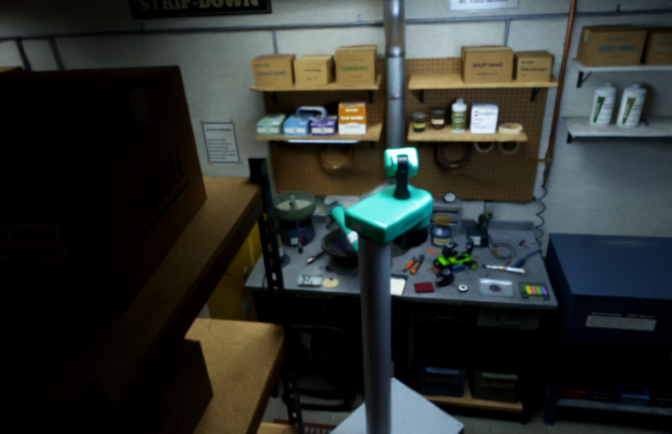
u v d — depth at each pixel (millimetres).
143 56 2792
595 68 2210
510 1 2331
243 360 1048
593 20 2313
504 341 3069
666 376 2709
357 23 2480
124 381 517
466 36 2443
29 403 496
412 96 2605
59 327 597
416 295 2396
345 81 2421
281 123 2617
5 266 613
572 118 2511
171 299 633
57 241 585
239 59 2703
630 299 2252
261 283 2559
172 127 746
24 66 2930
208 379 941
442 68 2509
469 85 2312
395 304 3349
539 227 2881
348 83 2424
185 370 854
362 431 2424
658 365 2797
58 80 721
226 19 2609
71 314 618
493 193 2794
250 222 874
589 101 2492
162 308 618
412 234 1868
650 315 2275
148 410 762
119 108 602
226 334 1123
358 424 2461
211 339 1111
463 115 2434
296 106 2746
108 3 2678
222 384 993
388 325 1925
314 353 2951
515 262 2588
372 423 2185
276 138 2599
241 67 2723
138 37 2742
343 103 2548
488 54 2248
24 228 580
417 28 2465
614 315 2309
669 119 2413
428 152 2742
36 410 488
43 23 2800
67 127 511
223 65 2736
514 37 2408
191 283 661
